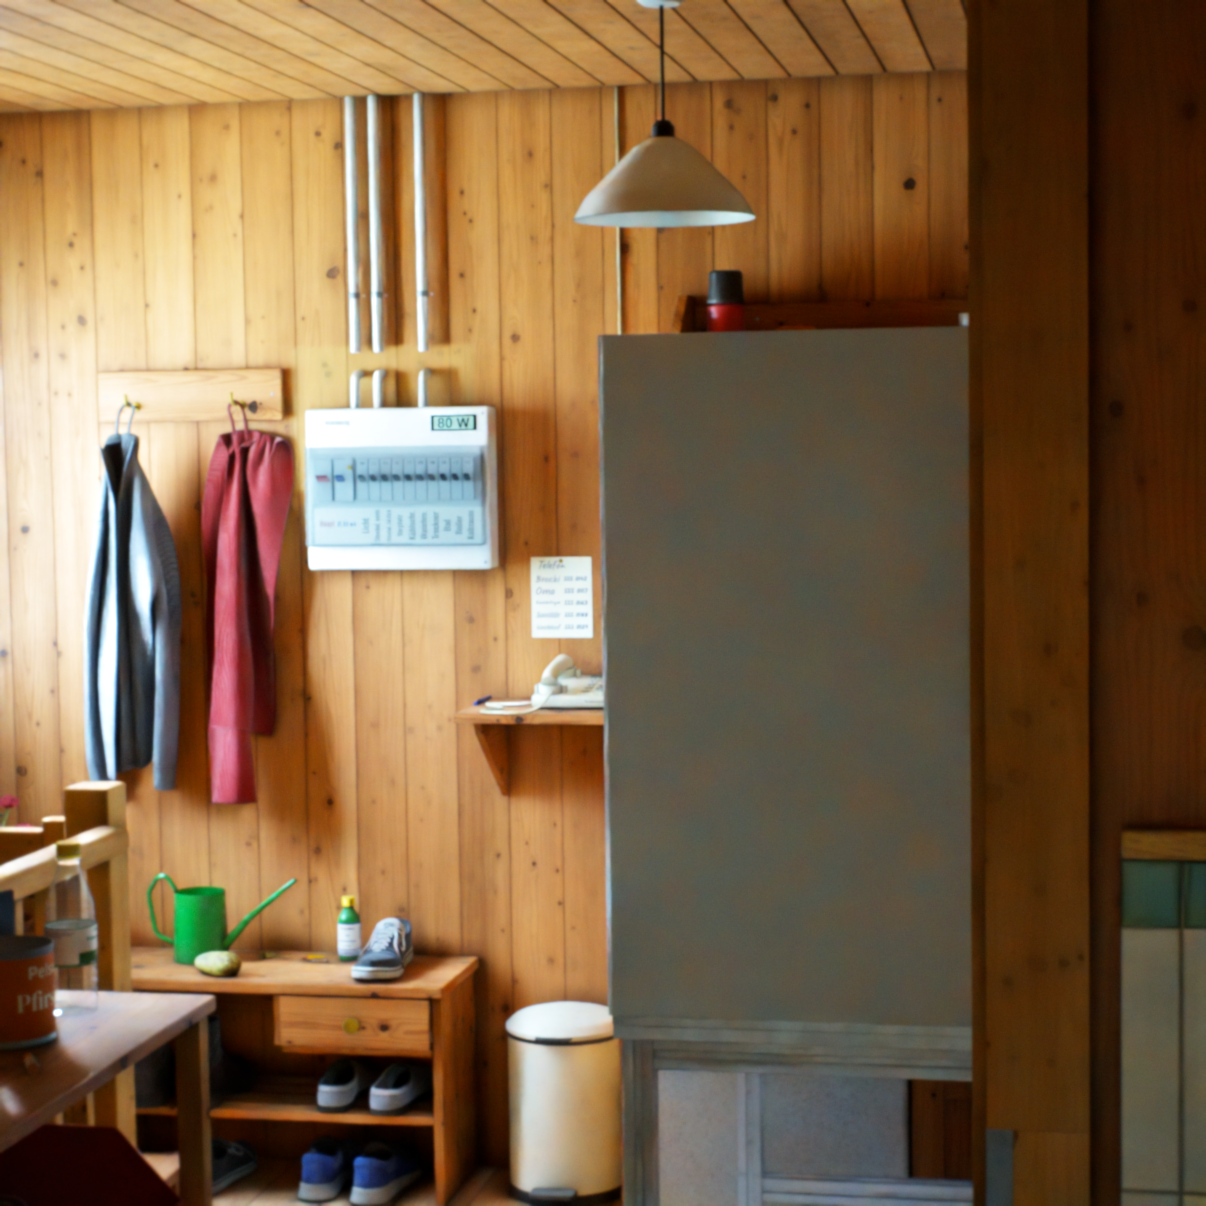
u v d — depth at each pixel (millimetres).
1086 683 1768
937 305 4929
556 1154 4958
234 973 5058
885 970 3246
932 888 3225
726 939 3285
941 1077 3257
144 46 4445
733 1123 4567
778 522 3231
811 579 3228
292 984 5003
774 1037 3288
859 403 3199
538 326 5109
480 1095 5256
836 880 3250
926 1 4106
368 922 5279
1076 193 1744
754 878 3272
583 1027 4957
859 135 4949
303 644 5263
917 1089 4509
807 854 3255
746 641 3251
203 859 5343
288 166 5192
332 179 5175
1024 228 1753
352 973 5003
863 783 3234
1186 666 1768
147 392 5272
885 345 3187
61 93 5028
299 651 5265
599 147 5057
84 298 5305
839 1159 4532
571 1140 4954
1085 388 1753
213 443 5270
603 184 3926
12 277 5334
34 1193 3167
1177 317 1752
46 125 5293
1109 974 1795
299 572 5252
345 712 5254
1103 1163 1806
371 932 5279
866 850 3239
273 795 5300
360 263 5177
